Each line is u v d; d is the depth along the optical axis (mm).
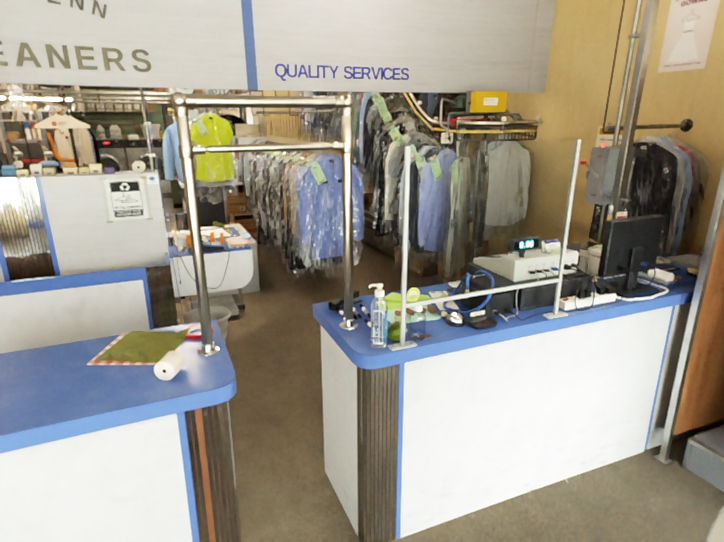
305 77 3371
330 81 3445
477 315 2040
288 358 3675
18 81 2782
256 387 3290
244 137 6343
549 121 4165
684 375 2446
